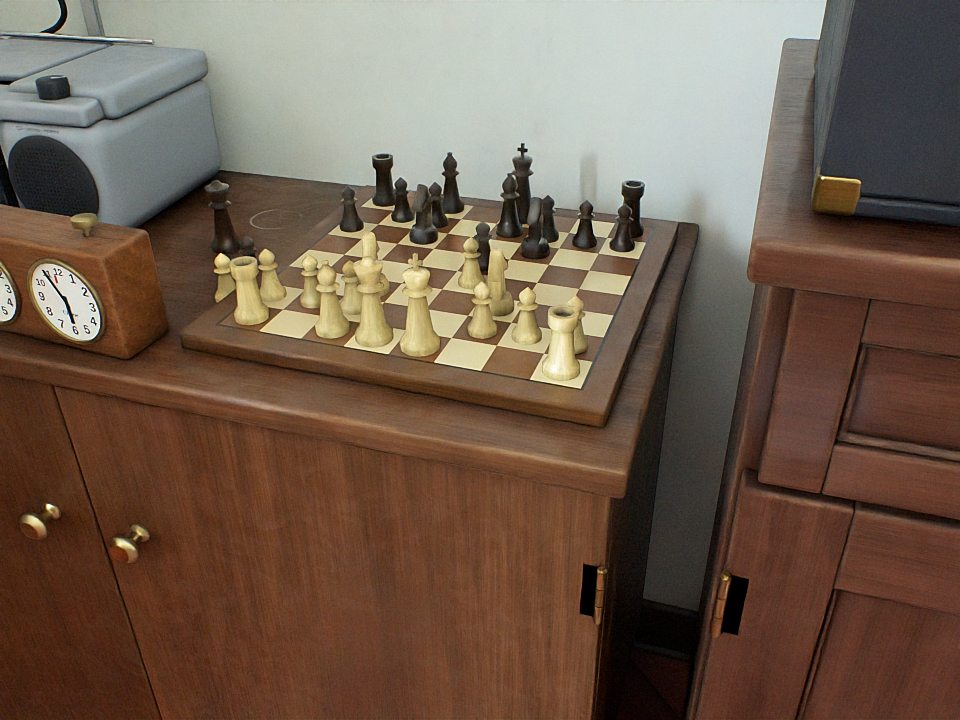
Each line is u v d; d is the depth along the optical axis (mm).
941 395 431
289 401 609
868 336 418
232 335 659
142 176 836
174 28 945
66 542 785
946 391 429
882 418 447
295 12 892
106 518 747
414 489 613
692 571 1109
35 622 877
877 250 388
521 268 751
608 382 599
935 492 449
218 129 993
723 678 566
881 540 474
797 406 448
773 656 542
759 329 481
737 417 679
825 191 406
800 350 432
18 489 766
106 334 646
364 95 915
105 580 797
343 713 786
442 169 931
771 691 558
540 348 638
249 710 834
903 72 372
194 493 692
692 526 1072
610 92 834
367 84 908
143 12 946
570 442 566
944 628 502
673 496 1058
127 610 811
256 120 971
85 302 636
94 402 673
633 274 739
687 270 793
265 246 829
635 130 845
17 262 644
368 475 620
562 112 858
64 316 653
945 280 381
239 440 643
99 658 873
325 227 831
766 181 463
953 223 397
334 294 644
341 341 650
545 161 890
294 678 782
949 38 360
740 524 498
